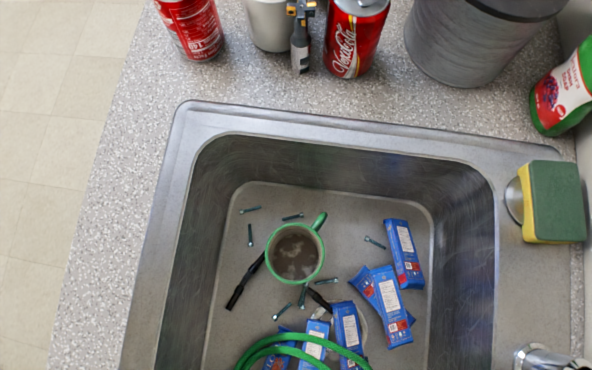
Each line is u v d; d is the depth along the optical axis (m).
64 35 1.550
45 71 1.498
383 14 0.354
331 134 0.435
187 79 0.457
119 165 0.425
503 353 0.367
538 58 0.472
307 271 0.552
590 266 0.385
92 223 0.406
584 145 0.420
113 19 1.571
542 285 0.387
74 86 1.475
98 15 1.579
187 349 0.462
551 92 0.400
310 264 0.555
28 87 1.476
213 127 0.437
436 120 0.443
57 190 1.350
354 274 0.557
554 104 0.396
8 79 1.489
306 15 0.364
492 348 0.372
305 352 0.486
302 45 0.403
